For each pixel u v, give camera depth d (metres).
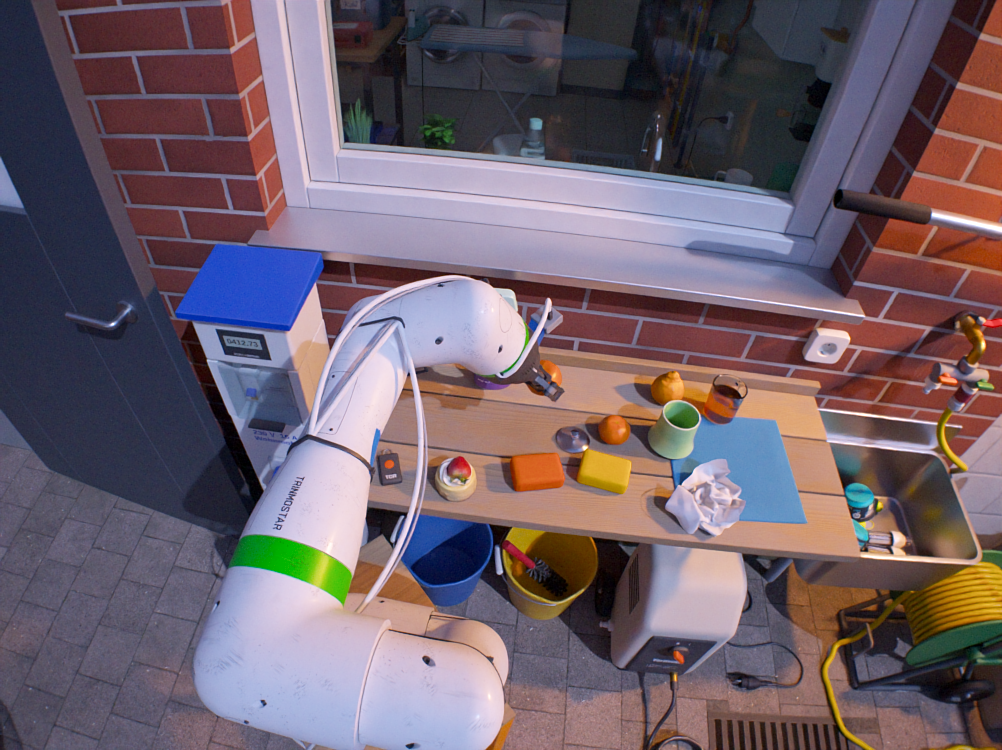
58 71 0.767
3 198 1.023
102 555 1.830
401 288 0.711
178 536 1.902
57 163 0.895
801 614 1.796
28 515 1.905
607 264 1.159
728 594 1.339
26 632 1.622
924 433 1.359
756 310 1.184
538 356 0.893
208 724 1.507
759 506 1.102
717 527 1.065
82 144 0.855
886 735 1.522
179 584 1.786
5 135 0.878
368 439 0.668
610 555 1.933
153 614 1.711
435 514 1.091
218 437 1.466
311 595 0.529
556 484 1.102
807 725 1.555
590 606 1.811
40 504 1.939
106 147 1.085
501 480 1.127
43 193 0.957
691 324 1.235
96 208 0.949
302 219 1.230
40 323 1.282
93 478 1.925
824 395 1.332
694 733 1.550
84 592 1.736
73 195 0.941
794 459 1.184
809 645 1.724
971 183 0.905
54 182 0.930
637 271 1.148
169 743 1.460
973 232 0.894
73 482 2.014
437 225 1.229
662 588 1.349
